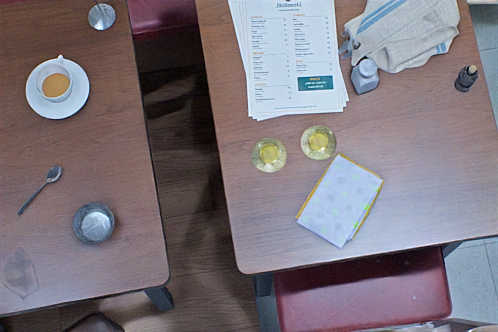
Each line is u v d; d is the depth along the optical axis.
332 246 1.979
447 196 2.008
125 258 1.971
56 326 2.674
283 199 2.005
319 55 2.088
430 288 2.247
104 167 2.022
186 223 2.754
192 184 2.785
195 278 2.712
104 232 1.982
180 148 2.813
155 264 1.968
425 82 2.075
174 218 2.758
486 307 2.694
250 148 2.034
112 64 2.083
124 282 1.957
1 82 2.071
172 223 2.754
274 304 2.693
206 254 2.730
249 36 2.100
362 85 2.011
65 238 1.981
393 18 2.097
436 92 2.070
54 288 1.954
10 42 2.096
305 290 2.242
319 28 2.105
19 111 2.054
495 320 2.684
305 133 2.043
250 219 1.993
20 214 1.992
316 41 2.097
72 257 1.971
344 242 1.968
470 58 2.091
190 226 2.752
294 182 2.015
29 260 1.969
